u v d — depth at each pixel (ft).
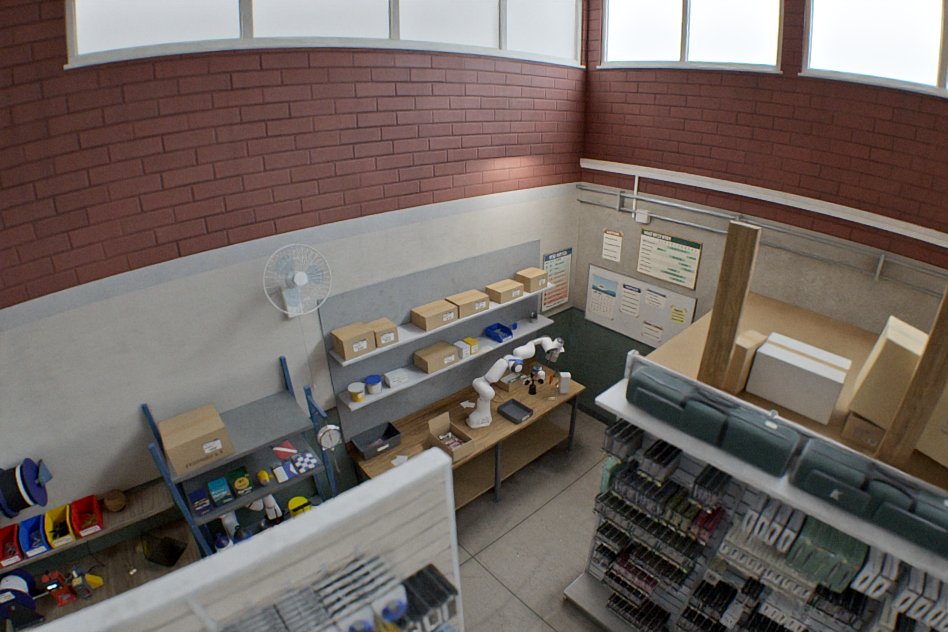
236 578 3.566
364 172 9.535
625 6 11.603
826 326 9.375
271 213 8.435
